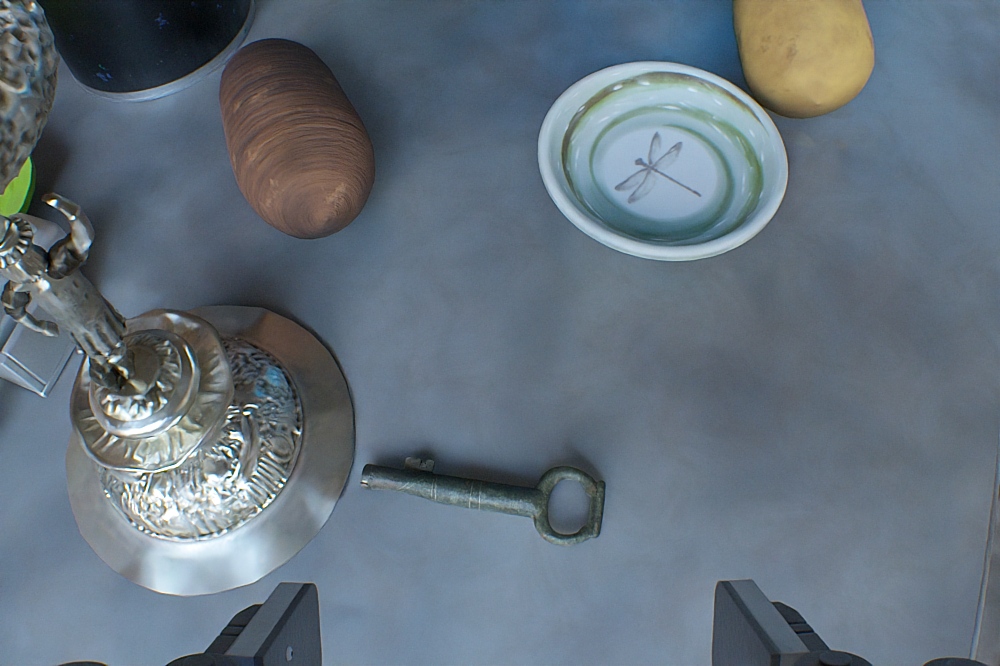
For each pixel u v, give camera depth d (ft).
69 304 0.592
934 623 0.773
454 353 0.953
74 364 0.968
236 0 1.179
